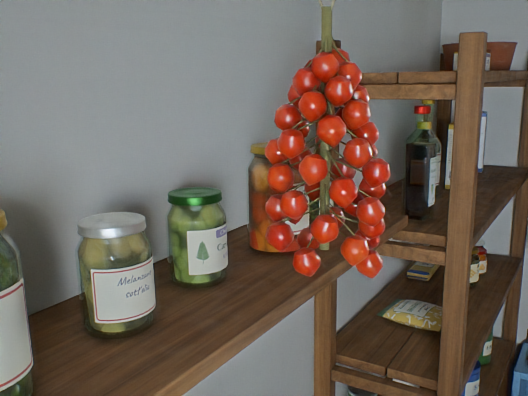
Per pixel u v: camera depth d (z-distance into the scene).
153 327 0.619
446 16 2.059
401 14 1.682
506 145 2.037
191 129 0.884
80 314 0.656
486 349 1.933
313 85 0.576
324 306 1.304
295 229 0.848
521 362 1.957
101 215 0.620
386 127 1.673
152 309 0.612
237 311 0.657
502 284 1.783
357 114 0.570
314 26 1.206
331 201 1.008
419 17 1.837
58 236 0.685
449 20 2.056
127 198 0.779
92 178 0.722
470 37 1.019
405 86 1.104
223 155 0.966
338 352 1.363
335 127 0.552
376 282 1.746
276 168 0.594
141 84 0.779
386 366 1.298
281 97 1.117
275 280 0.755
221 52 0.930
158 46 0.800
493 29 1.983
